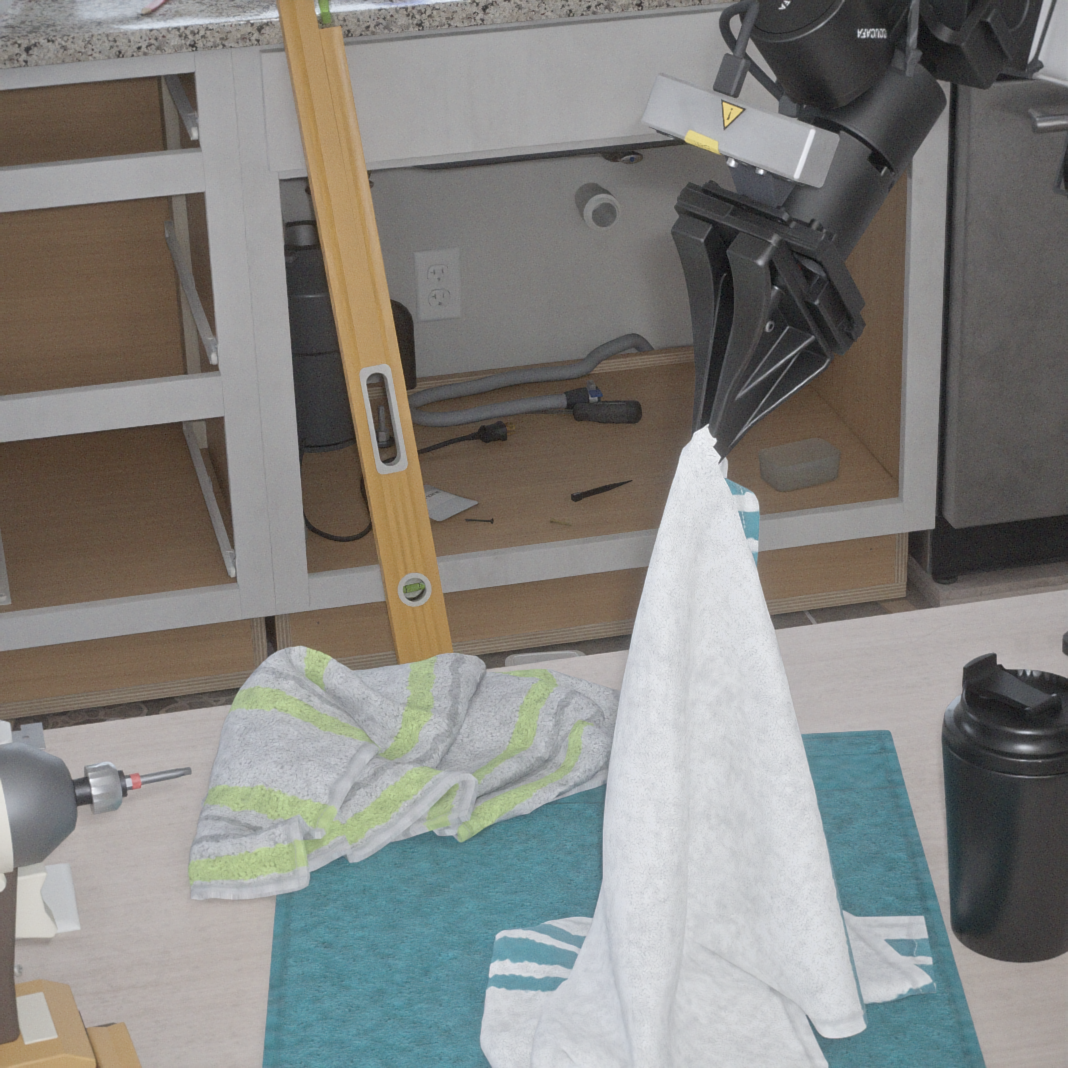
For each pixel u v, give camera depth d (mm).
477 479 3864
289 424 3488
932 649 1813
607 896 1365
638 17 3360
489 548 3659
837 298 1316
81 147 3897
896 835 1598
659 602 1332
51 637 3534
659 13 3374
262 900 1564
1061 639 1820
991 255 3565
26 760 1277
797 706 1749
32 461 3972
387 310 3283
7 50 3182
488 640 3767
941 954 1486
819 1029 1404
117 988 1489
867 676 1782
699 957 1453
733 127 1242
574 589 3767
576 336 4243
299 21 3217
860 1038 1420
